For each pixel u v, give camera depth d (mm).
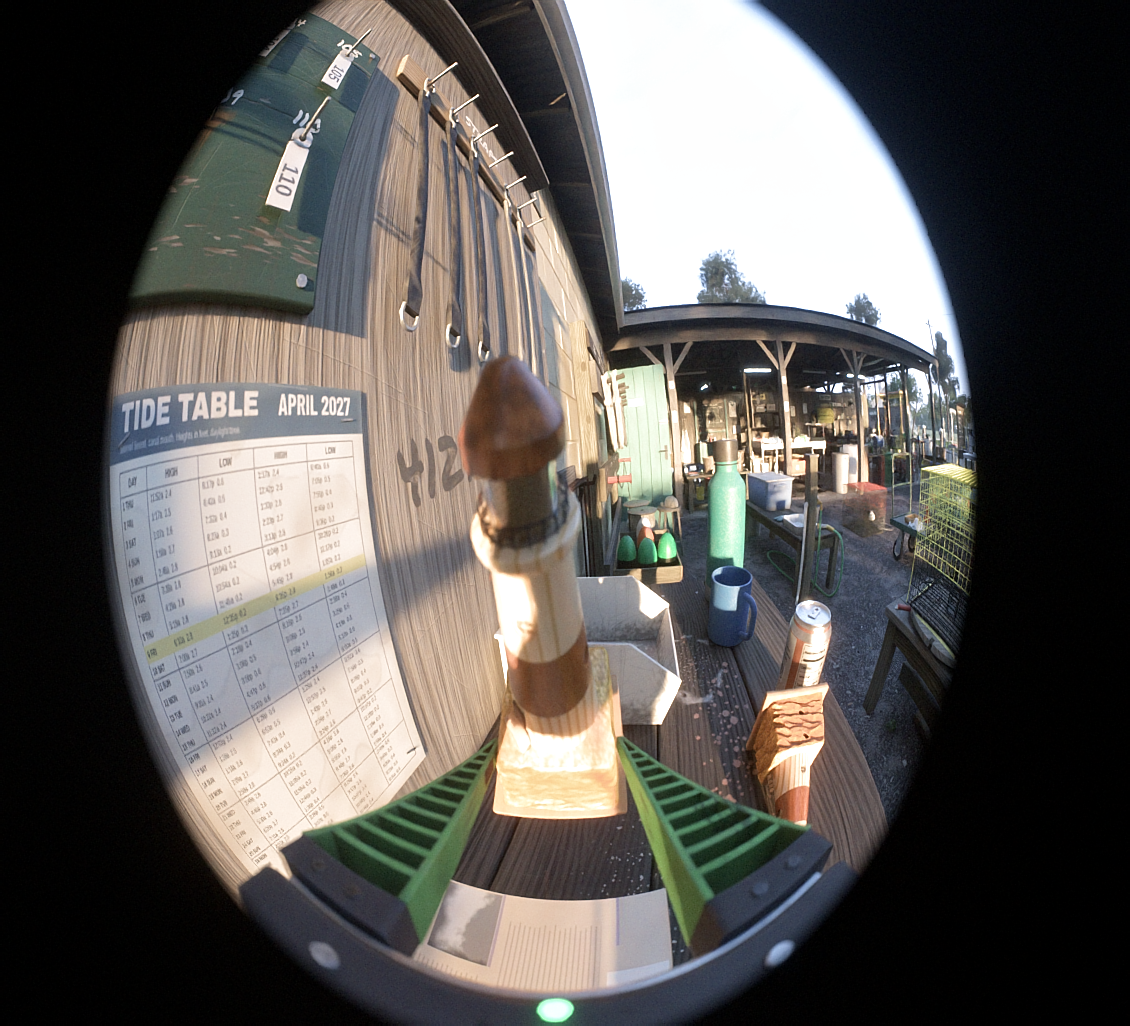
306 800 87
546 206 1383
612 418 1655
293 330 123
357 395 183
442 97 216
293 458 130
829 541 1476
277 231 84
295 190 82
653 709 297
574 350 1443
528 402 62
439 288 284
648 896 103
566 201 1878
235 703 64
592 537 1412
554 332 1313
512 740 121
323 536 152
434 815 63
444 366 297
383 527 209
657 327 5823
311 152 84
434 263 272
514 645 90
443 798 78
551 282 1338
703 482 7396
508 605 83
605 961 58
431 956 56
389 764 170
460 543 315
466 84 285
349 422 177
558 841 185
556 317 1380
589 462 1492
